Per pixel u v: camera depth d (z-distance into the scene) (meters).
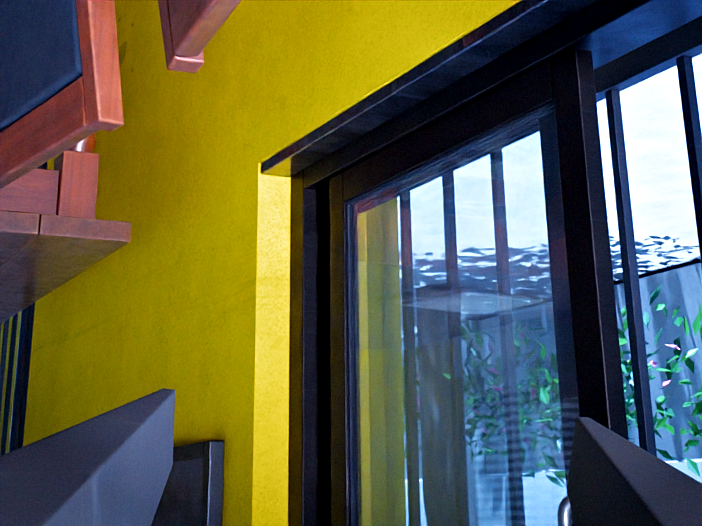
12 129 1.442
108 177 2.380
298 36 1.650
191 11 1.035
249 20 1.828
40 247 1.826
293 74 1.644
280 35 1.709
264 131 1.702
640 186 4.654
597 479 0.132
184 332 1.854
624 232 1.238
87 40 1.286
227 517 1.594
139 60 2.323
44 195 1.824
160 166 2.097
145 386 1.974
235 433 1.617
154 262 2.039
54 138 1.340
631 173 4.469
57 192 1.836
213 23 1.024
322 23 1.586
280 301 1.647
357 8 1.499
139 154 2.220
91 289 2.355
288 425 1.592
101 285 2.298
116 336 2.160
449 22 1.291
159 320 1.967
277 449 1.573
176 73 2.104
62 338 2.487
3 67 1.470
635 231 5.412
